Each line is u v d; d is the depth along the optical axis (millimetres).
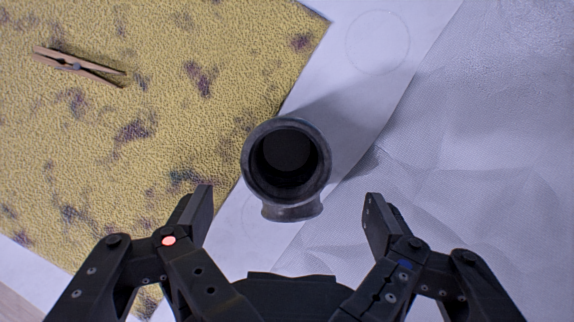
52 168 254
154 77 244
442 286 115
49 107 250
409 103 238
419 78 236
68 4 241
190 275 93
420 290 119
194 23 239
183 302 102
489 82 234
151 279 118
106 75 245
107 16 241
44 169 255
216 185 249
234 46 239
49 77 247
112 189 254
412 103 238
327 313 90
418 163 242
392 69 237
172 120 246
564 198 240
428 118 238
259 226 253
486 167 240
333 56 238
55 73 247
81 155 252
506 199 242
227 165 247
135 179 252
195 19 238
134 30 241
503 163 240
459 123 238
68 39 244
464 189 243
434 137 239
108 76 245
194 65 242
